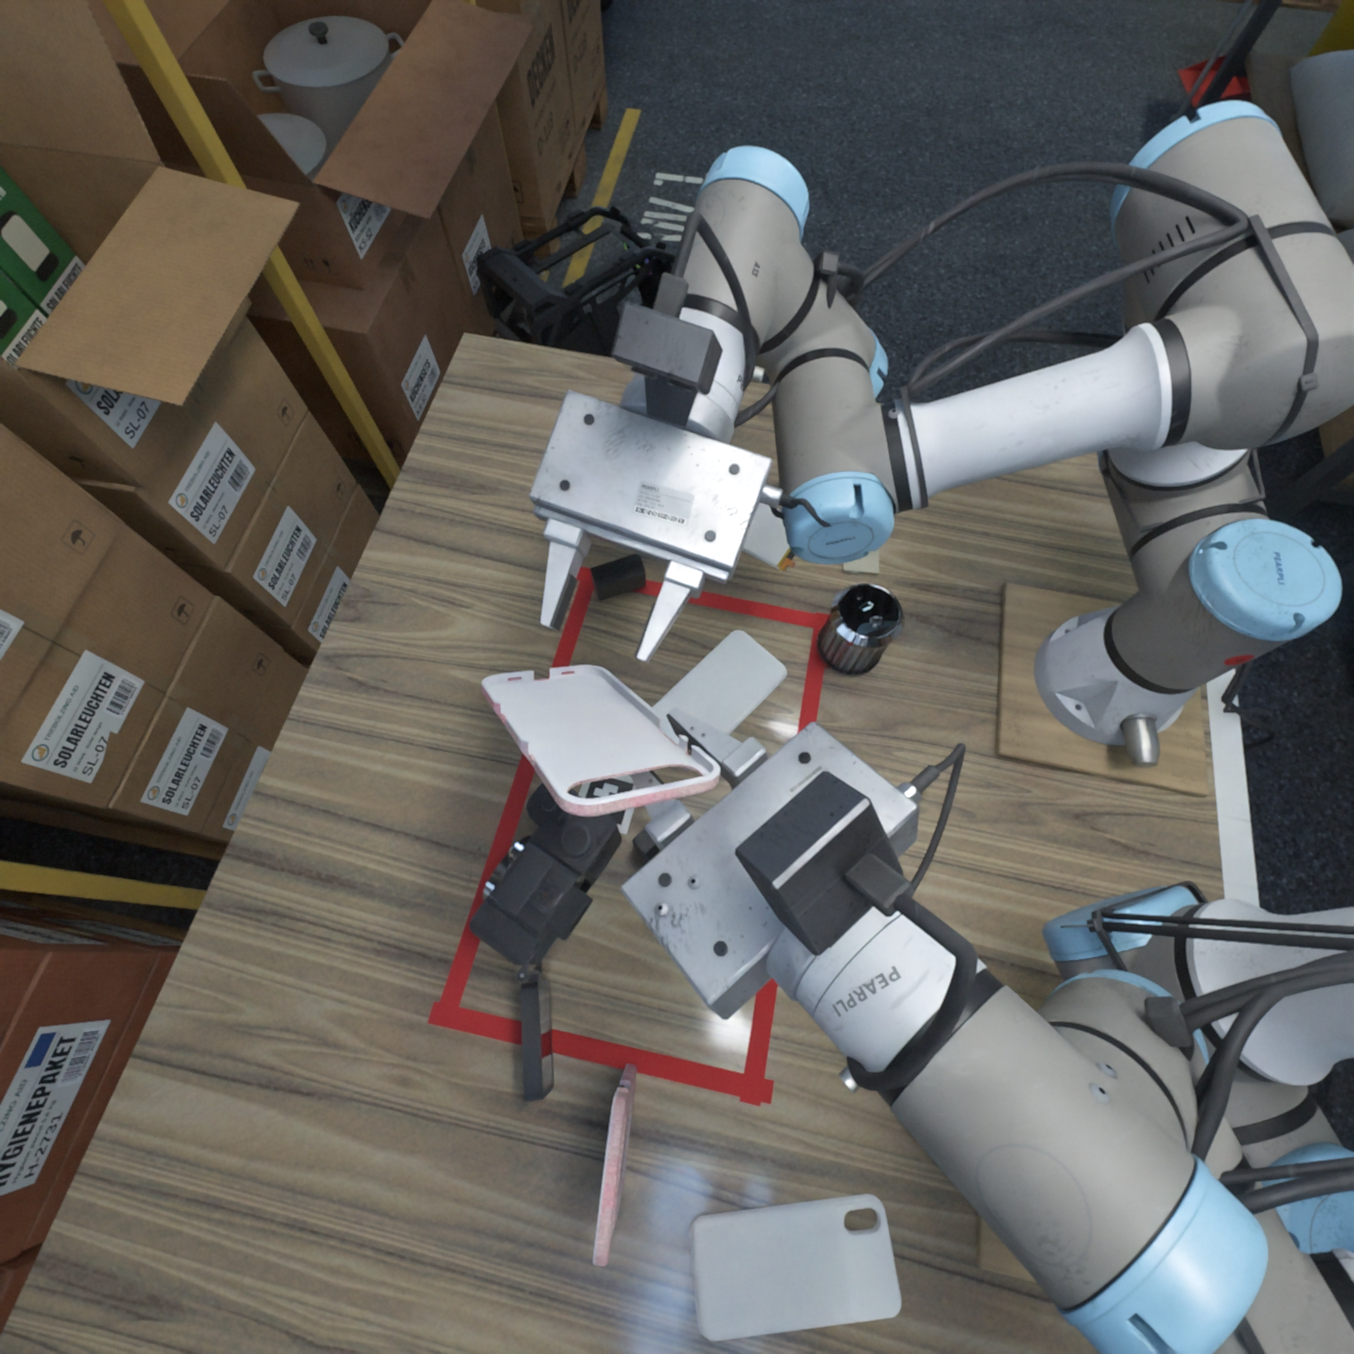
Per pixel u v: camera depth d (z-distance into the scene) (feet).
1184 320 1.069
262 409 3.600
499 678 1.367
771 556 2.346
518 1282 1.605
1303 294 0.986
